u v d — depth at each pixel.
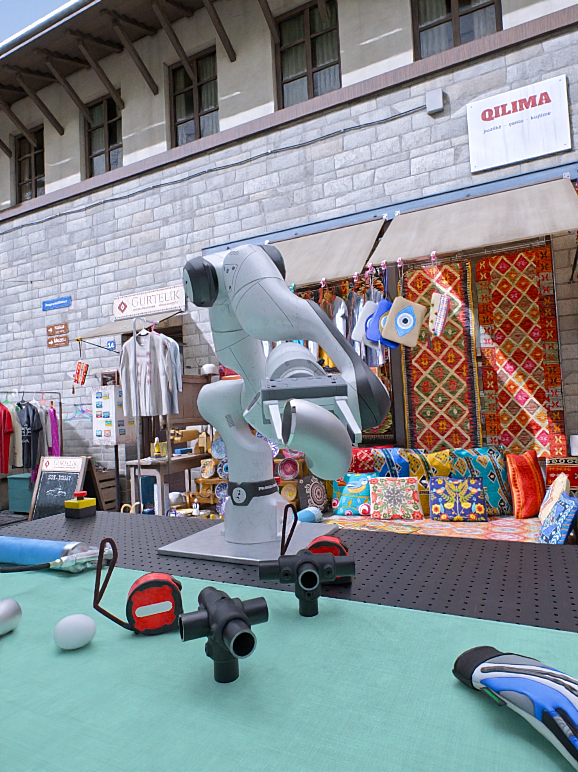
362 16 4.679
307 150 4.912
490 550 1.028
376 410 0.754
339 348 0.805
